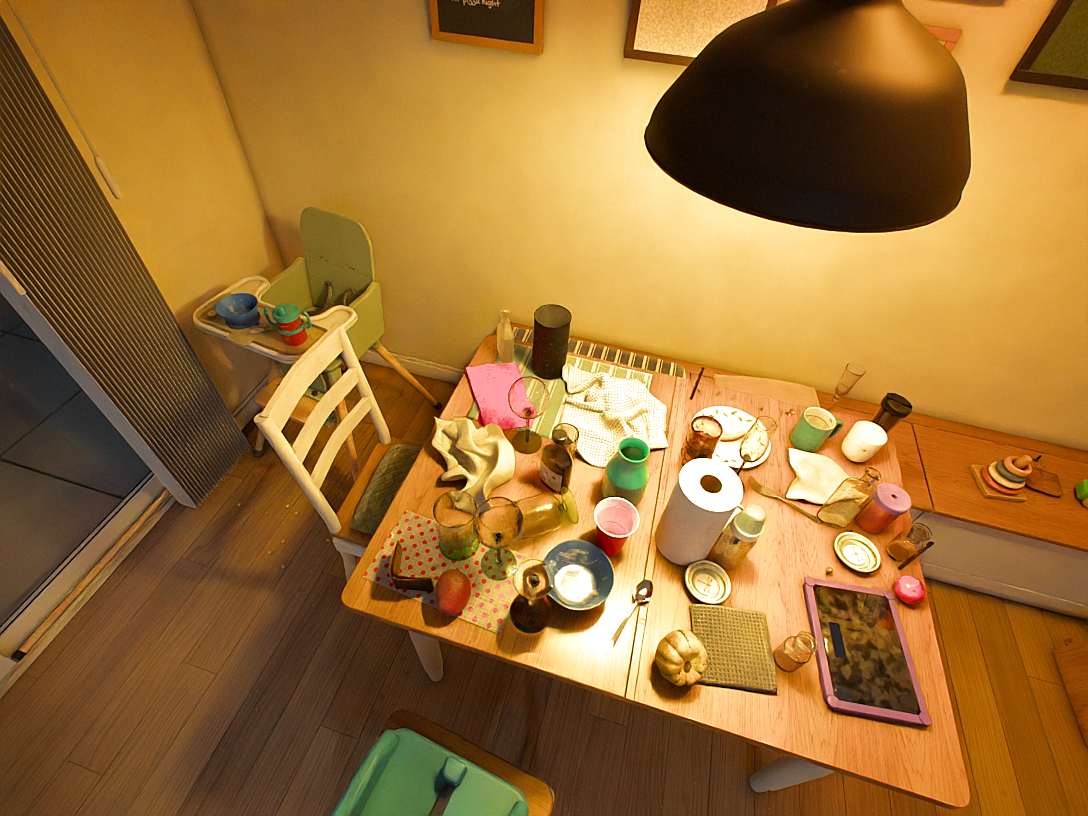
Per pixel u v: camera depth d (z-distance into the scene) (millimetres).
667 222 1712
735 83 553
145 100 1583
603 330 2096
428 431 2361
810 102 516
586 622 1075
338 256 1878
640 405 1399
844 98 508
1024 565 1770
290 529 2009
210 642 1726
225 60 1746
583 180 1692
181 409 1831
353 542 1515
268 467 2193
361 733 1577
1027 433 1886
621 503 1141
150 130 1619
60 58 1350
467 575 1129
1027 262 1498
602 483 1233
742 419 1455
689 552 1124
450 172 1802
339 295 1980
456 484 1283
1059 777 1584
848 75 508
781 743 947
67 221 1340
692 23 1316
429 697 1648
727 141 557
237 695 1627
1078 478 1781
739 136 549
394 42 1559
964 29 1199
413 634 1341
